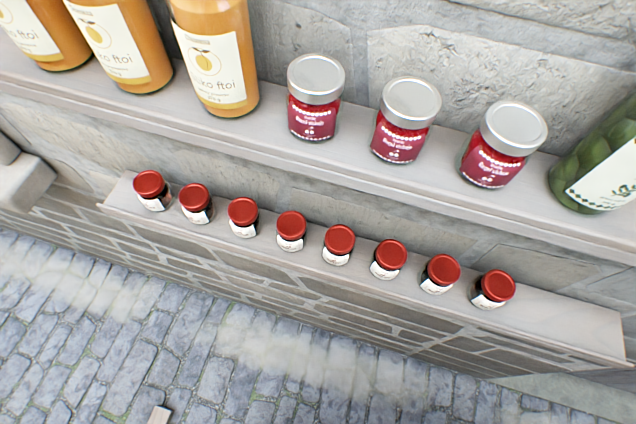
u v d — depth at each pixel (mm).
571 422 1400
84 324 1473
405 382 1436
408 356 1491
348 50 314
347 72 334
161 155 587
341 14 289
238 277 1144
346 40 306
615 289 532
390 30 288
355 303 1012
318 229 625
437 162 330
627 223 310
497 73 292
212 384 1393
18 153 718
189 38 262
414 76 317
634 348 707
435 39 283
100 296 1531
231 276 1172
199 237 597
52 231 1376
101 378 1383
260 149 321
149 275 1595
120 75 323
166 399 1365
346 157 327
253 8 306
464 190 317
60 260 1596
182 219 620
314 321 1409
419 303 562
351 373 1446
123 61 309
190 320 1505
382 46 301
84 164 715
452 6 260
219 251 956
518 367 1112
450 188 317
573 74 275
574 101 293
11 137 699
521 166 287
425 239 570
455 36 276
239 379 1408
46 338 1442
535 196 318
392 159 313
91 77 358
